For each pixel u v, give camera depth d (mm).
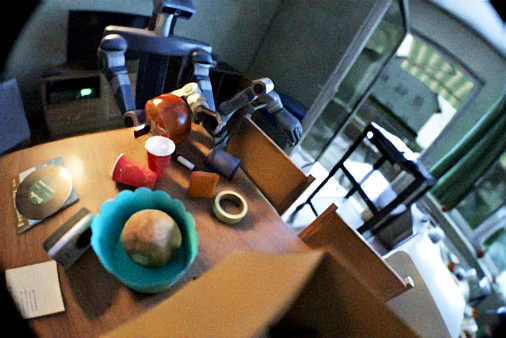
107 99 1228
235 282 195
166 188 487
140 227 274
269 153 685
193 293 195
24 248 178
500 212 1030
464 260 1261
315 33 1937
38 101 942
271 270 195
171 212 368
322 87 1282
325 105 1332
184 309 163
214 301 166
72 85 985
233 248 453
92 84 1113
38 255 194
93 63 1078
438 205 1536
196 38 1815
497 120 846
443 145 1382
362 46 1010
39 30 585
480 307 1091
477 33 787
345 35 1724
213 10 1652
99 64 524
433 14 1029
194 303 171
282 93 2332
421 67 2321
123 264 297
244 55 2485
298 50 2153
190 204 489
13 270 133
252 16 2019
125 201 309
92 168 401
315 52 2022
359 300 176
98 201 356
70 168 359
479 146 981
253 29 2203
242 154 767
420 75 2397
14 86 411
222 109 729
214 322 131
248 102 677
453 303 444
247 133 739
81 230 236
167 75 1802
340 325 203
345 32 1711
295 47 2165
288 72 2341
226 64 2257
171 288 317
